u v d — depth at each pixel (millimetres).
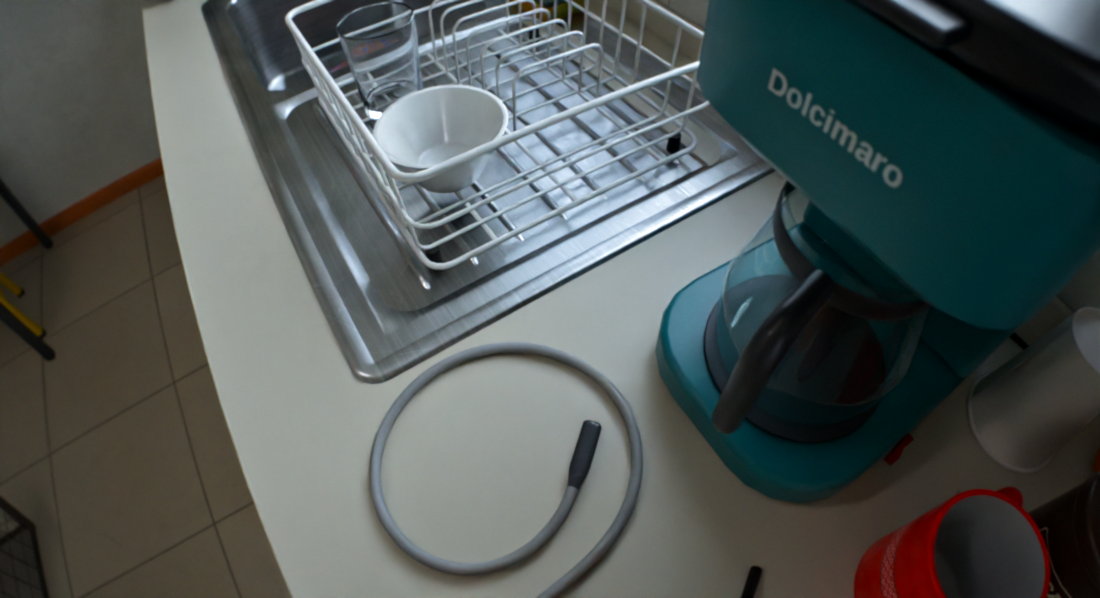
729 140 569
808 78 180
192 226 509
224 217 515
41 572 1062
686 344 385
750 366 251
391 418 389
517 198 527
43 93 1442
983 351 334
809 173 201
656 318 445
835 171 189
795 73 184
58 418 1326
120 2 1433
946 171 149
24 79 1370
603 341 434
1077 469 358
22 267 1664
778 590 326
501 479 372
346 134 528
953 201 152
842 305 260
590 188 535
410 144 498
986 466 366
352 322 440
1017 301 156
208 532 1177
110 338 1488
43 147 1549
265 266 478
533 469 376
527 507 361
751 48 198
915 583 254
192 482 1247
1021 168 129
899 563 274
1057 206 127
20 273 1646
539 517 357
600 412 400
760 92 204
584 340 434
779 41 184
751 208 516
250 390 407
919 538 263
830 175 192
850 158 180
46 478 1219
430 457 380
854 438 343
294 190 530
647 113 597
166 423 1336
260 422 392
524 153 564
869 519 349
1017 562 260
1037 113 123
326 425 392
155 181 1898
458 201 526
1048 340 323
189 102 639
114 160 1763
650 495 365
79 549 1120
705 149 564
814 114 186
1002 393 358
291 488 364
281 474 369
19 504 1168
